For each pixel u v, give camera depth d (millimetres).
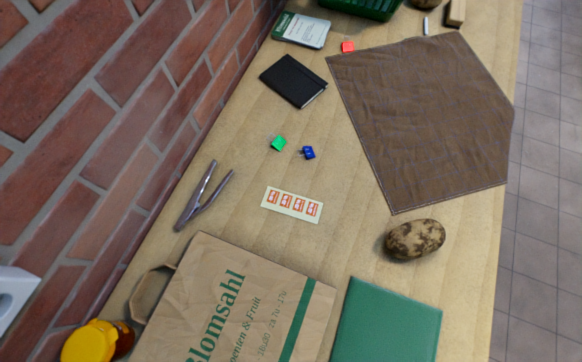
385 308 512
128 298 519
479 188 615
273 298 486
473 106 703
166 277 534
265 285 494
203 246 519
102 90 369
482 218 590
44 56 287
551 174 1462
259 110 690
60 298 430
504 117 686
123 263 556
